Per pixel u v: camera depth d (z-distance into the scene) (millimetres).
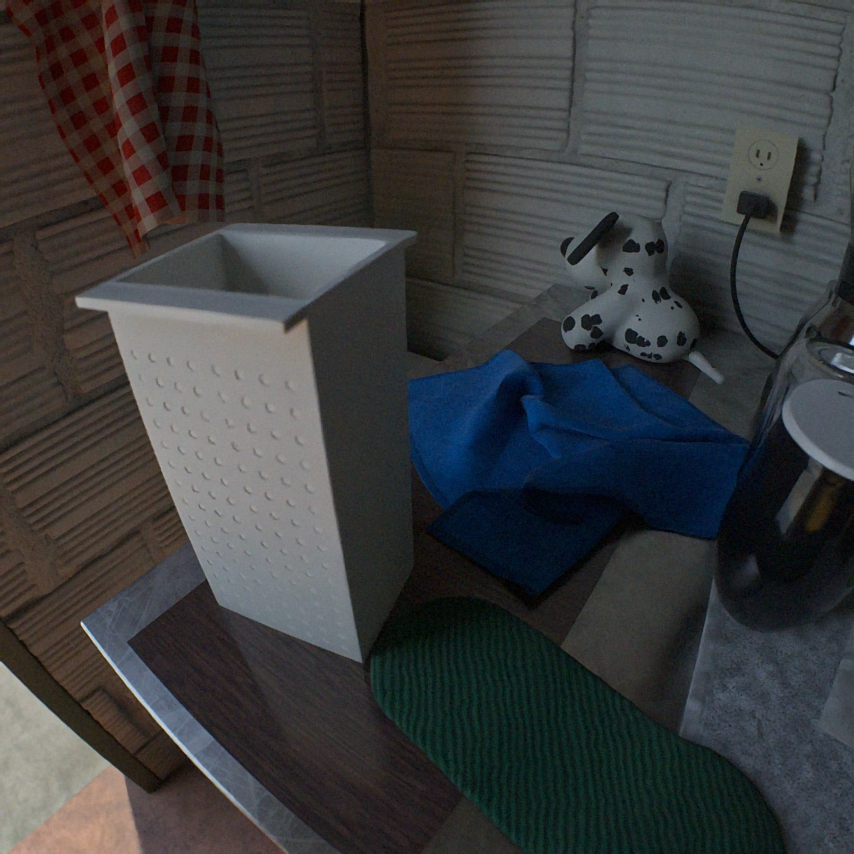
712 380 513
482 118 676
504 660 263
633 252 487
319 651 272
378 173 829
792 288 544
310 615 256
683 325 495
